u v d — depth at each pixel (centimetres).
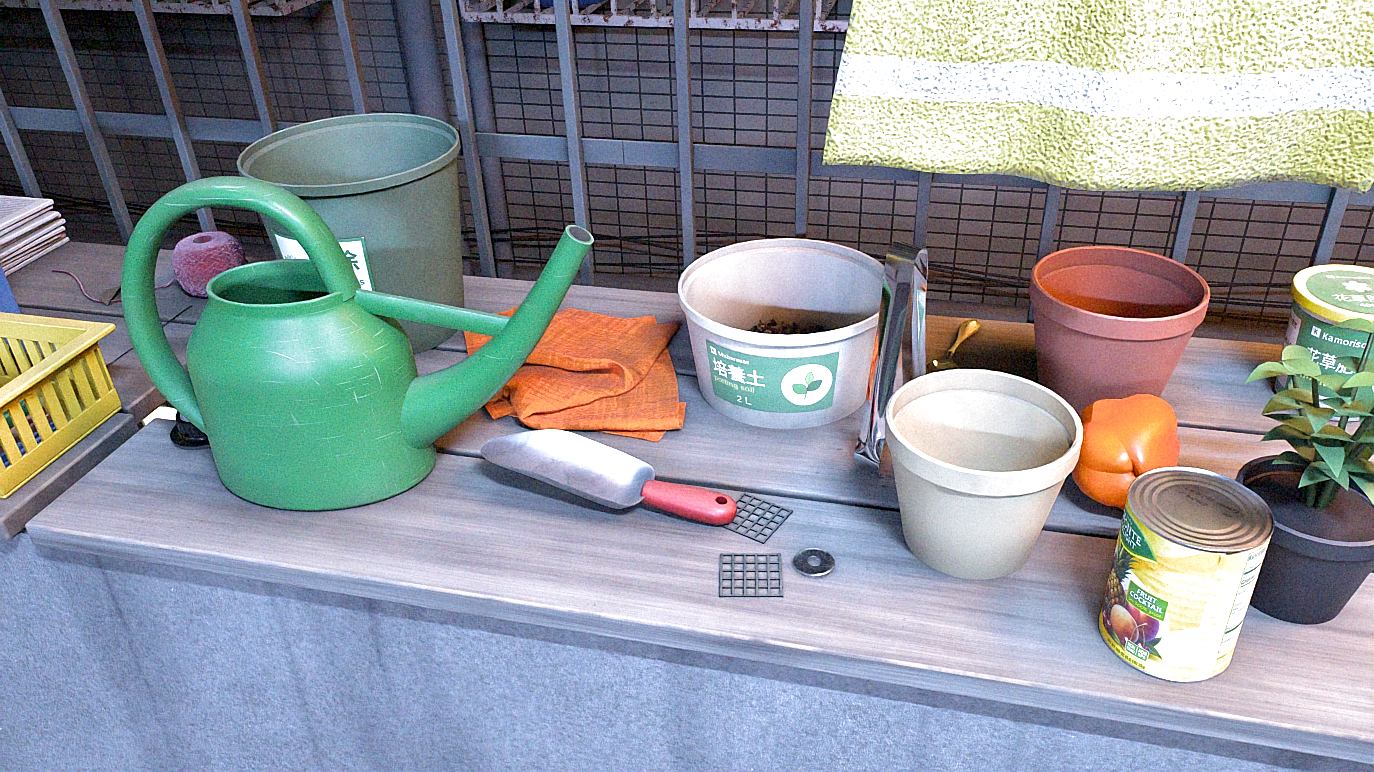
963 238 326.2
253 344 72.6
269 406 73.7
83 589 84.2
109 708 92.4
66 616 86.7
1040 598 68.4
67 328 88.1
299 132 100.1
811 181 328.7
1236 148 60.3
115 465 84.7
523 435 80.7
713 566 72.1
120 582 82.5
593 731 77.7
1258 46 57.2
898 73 63.1
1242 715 60.1
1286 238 302.7
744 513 76.8
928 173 97.3
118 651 87.5
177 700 89.2
